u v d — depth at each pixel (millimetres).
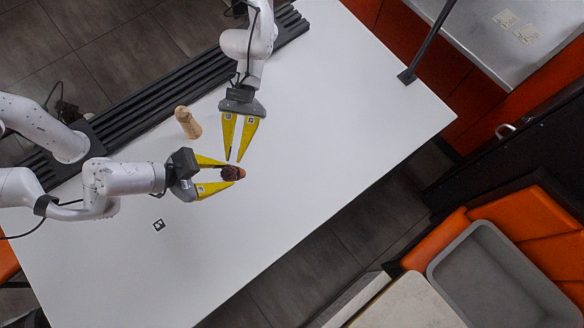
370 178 1265
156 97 1320
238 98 915
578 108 997
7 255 1561
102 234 1184
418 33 1799
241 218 1209
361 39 1473
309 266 1989
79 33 2508
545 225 1275
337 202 1233
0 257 1557
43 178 1205
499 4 1399
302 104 1364
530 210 1290
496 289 1524
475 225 1470
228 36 902
